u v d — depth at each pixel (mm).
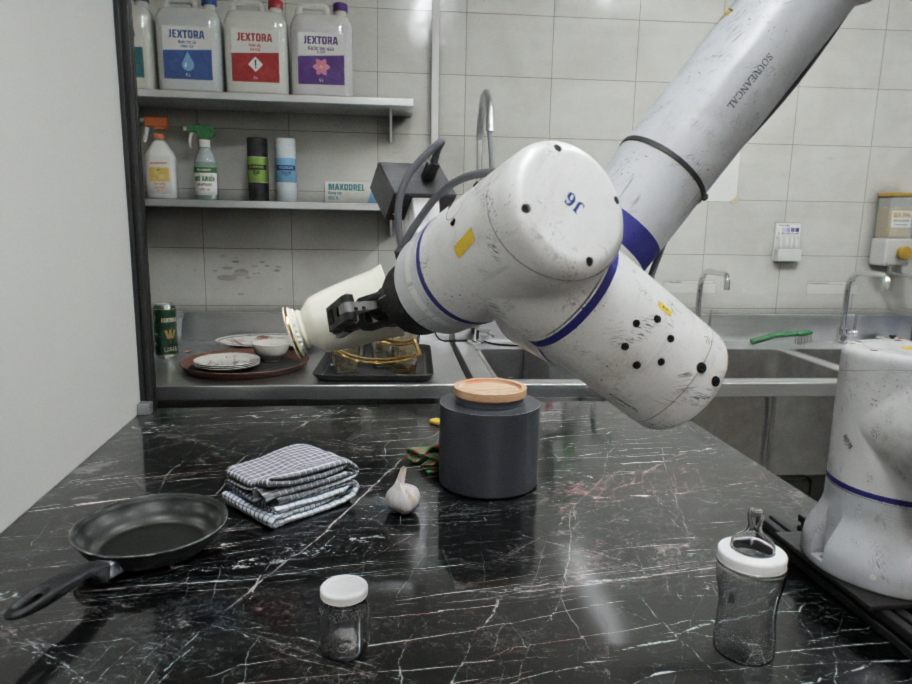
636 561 979
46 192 1181
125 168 1556
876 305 2686
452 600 871
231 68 2117
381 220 2454
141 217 1579
